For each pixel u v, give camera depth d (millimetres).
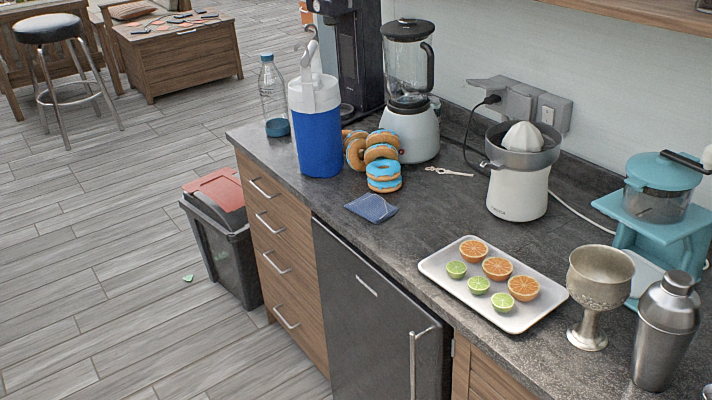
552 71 1539
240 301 2586
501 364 1094
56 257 2942
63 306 2630
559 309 1174
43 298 2685
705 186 1310
